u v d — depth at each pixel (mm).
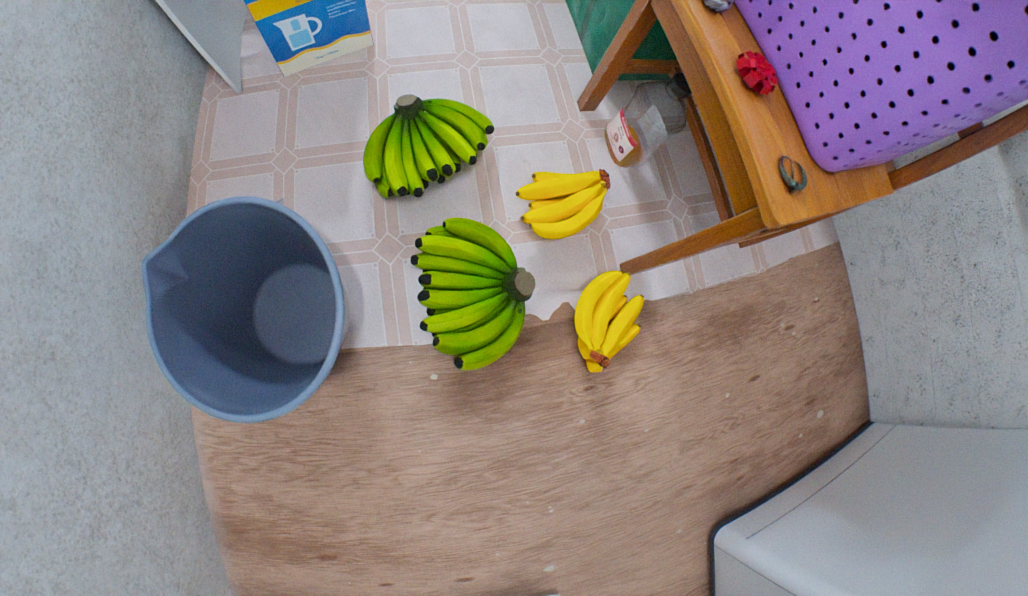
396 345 697
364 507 582
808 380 737
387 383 672
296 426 621
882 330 714
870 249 771
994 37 156
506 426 666
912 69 232
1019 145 333
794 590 321
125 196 525
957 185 501
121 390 423
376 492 596
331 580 512
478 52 941
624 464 653
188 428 567
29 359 265
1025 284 316
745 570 446
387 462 619
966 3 155
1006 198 374
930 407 515
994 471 222
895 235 688
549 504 616
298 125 826
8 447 188
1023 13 103
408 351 697
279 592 482
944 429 436
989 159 412
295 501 567
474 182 823
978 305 433
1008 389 310
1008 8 116
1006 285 364
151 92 613
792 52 394
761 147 394
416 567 546
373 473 609
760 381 730
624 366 724
